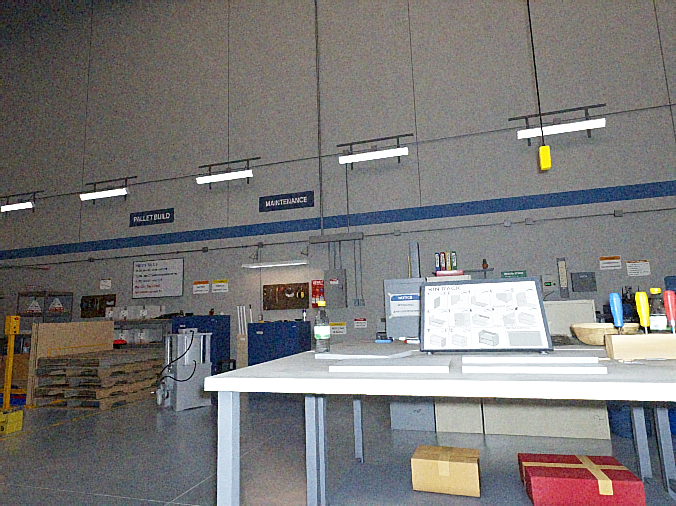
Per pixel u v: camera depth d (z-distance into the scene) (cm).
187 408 480.7
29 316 837.9
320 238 734.0
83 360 530.5
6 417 401.9
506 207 661.3
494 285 167.6
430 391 98.1
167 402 498.6
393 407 372.3
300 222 762.2
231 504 113.0
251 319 754.9
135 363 550.3
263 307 759.2
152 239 854.1
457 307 165.1
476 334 155.1
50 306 867.7
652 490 186.6
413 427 365.2
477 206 674.5
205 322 736.4
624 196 615.1
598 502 169.4
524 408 341.9
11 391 548.1
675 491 191.8
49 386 520.3
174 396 478.8
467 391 95.7
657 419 203.4
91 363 556.4
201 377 496.8
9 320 530.2
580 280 610.5
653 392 85.4
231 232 801.9
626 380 89.6
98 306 863.8
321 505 179.9
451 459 194.0
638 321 567.7
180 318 752.5
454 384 96.7
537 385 91.7
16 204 952.3
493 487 195.4
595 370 99.7
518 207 656.1
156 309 783.0
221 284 793.3
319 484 174.5
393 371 113.4
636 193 611.1
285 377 110.9
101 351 601.7
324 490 180.3
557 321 343.1
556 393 90.5
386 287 388.0
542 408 338.2
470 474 187.7
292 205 771.1
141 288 844.8
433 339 158.4
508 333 152.1
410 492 193.1
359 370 116.1
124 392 528.1
